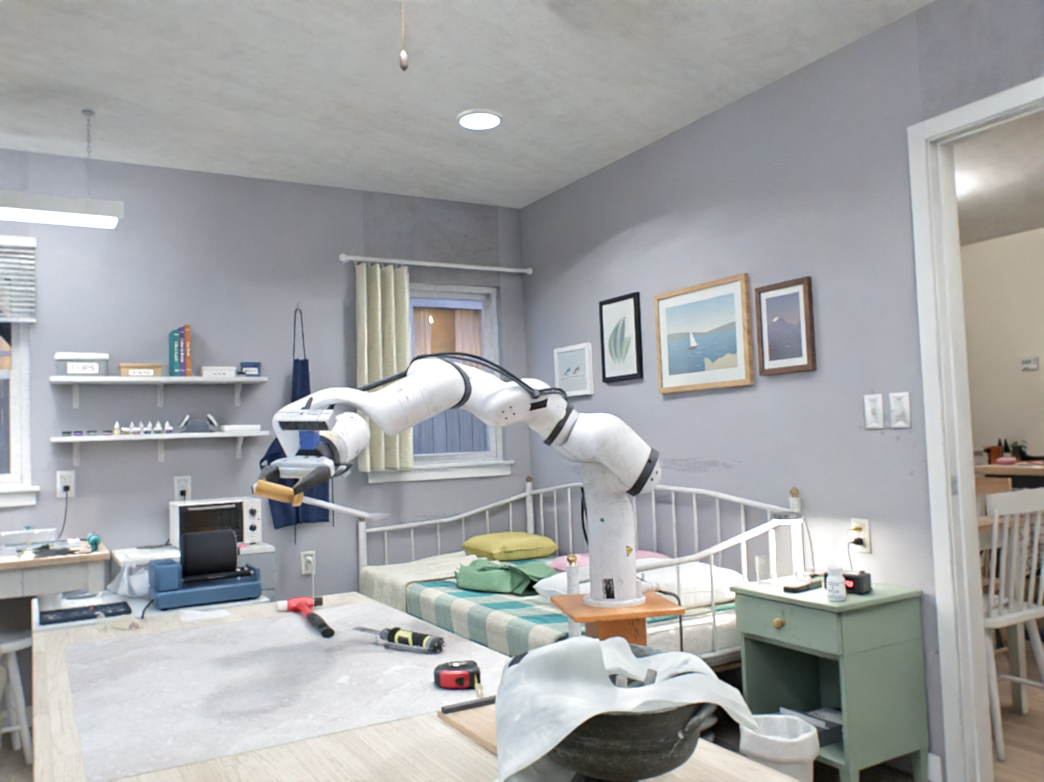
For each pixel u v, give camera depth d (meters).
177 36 2.704
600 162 4.124
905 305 2.755
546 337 4.672
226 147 3.723
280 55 2.863
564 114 3.487
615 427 1.602
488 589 3.428
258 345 4.117
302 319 4.233
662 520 3.824
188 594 1.990
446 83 3.139
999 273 6.194
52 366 3.674
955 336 2.667
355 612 1.867
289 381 4.182
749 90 3.311
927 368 2.672
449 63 2.973
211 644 1.615
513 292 4.852
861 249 2.899
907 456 2.753
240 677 1.377
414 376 1.520
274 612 1.905
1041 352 5.940
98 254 3.791
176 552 3.567
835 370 2.997
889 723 2.596
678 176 3.713
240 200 4.118
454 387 1.518
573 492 4.450
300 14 2.595
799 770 2.409
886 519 2.822
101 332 3.778
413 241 4.561
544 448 4.699
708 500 3.563
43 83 3.010
